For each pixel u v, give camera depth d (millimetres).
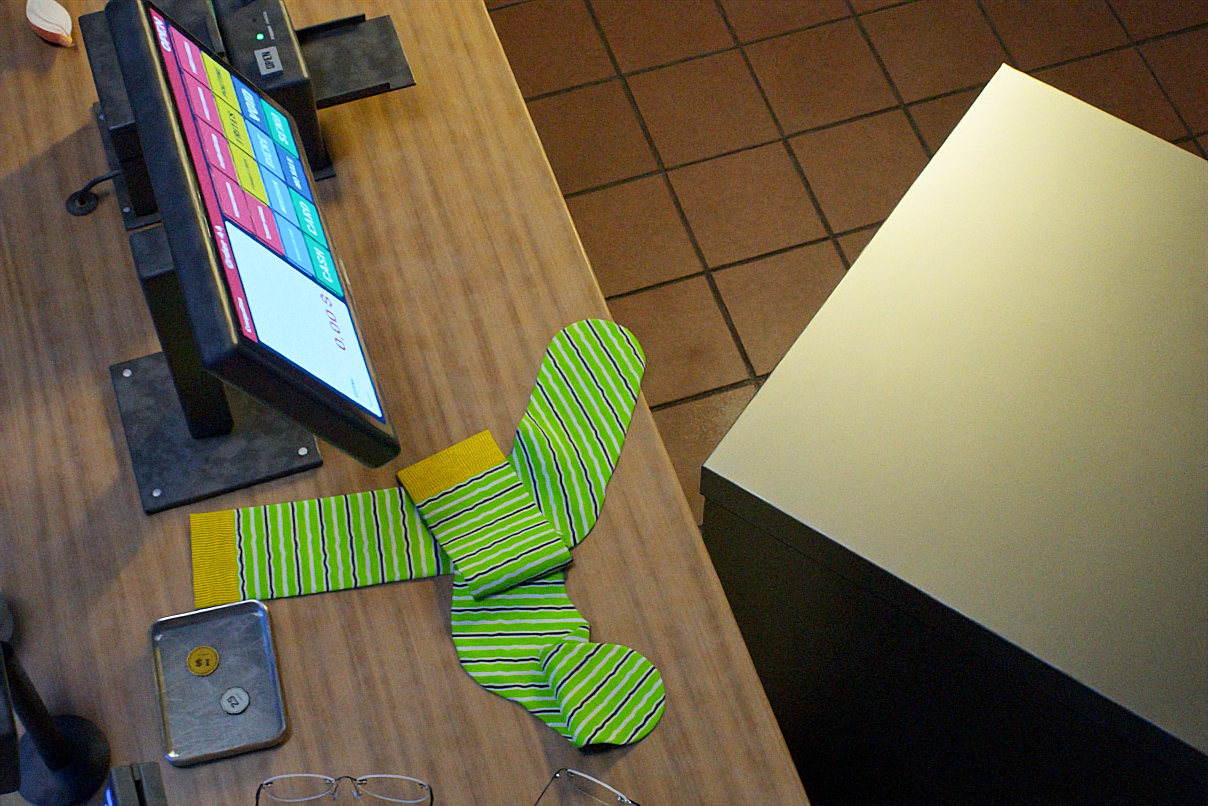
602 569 1740
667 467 1794
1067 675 1809
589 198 3104
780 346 2959
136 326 1876
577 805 1627
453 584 1730
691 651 1699
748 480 1915
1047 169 2111
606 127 3179
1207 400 1960
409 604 1723
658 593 1728
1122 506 1898
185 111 1581
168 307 1635
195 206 1508
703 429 2883
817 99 3207
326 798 1631
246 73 1864
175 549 1752
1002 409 1956
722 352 2953
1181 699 1795
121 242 1927
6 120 2007
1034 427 1945
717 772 1642
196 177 1533
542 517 1759
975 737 2006
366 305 1887
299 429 1807
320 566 1740
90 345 1865
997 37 3279
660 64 3249
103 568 1742
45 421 1821
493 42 2059
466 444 1804
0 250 1923
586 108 3200
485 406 1828
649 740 1657
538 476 1782
